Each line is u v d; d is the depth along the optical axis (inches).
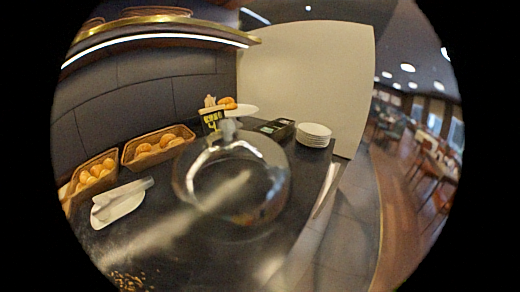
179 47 18.57
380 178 50.47
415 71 53.57
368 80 16.55
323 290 11.70
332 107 23.65
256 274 4.39
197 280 3.36
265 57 29.03
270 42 26.42
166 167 13.33
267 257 5.56
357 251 20.24
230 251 5.87
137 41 9.07
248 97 37.36
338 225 32.89
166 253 4.45
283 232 7.33
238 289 3.30
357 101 19.64
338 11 46.18
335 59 19.36
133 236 4.27
